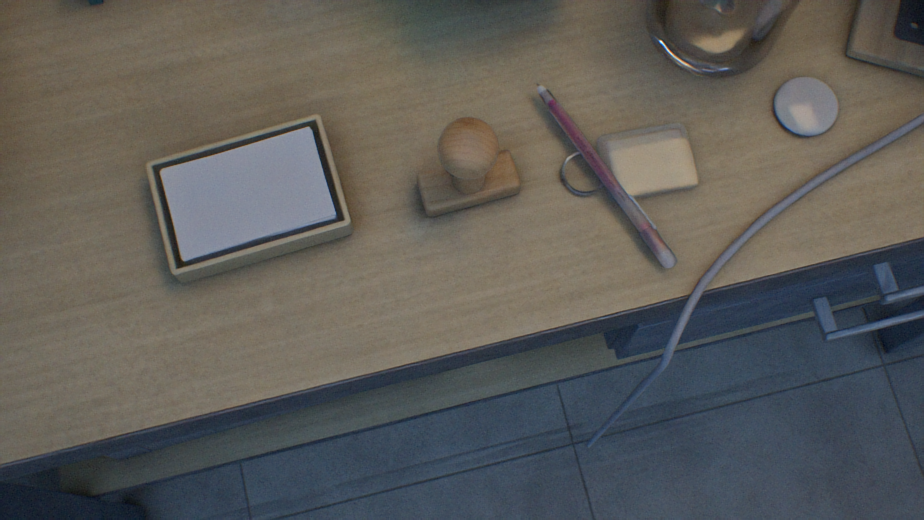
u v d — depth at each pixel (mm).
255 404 568
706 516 1425
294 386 570
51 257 591
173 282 586
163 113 614
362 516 1429
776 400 1466
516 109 612
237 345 576
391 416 1265
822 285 822
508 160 589
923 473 1437
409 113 612
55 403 569
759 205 595
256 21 629
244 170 583
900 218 592
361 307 581
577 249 589
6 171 605
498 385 1274
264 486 1441
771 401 1466
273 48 624
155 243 592
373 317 580
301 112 613
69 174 604
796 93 607
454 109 613
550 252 589
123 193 601
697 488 1435
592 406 1467
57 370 573
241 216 576
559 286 583
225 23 629
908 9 612
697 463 1444
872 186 597
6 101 617
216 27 629
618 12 629
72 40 627
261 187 580
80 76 621
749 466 1442
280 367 573
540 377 1276
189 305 583
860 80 615
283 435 1261
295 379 571
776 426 1457
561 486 1437
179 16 631
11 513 1001
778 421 1458
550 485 1438
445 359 576
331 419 1265
